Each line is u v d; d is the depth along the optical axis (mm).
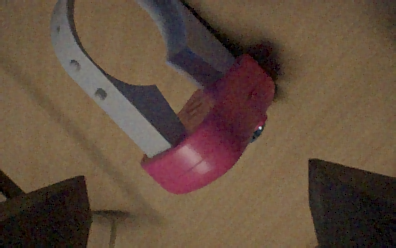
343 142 179
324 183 103
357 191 88
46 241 99
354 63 154
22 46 214
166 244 294
